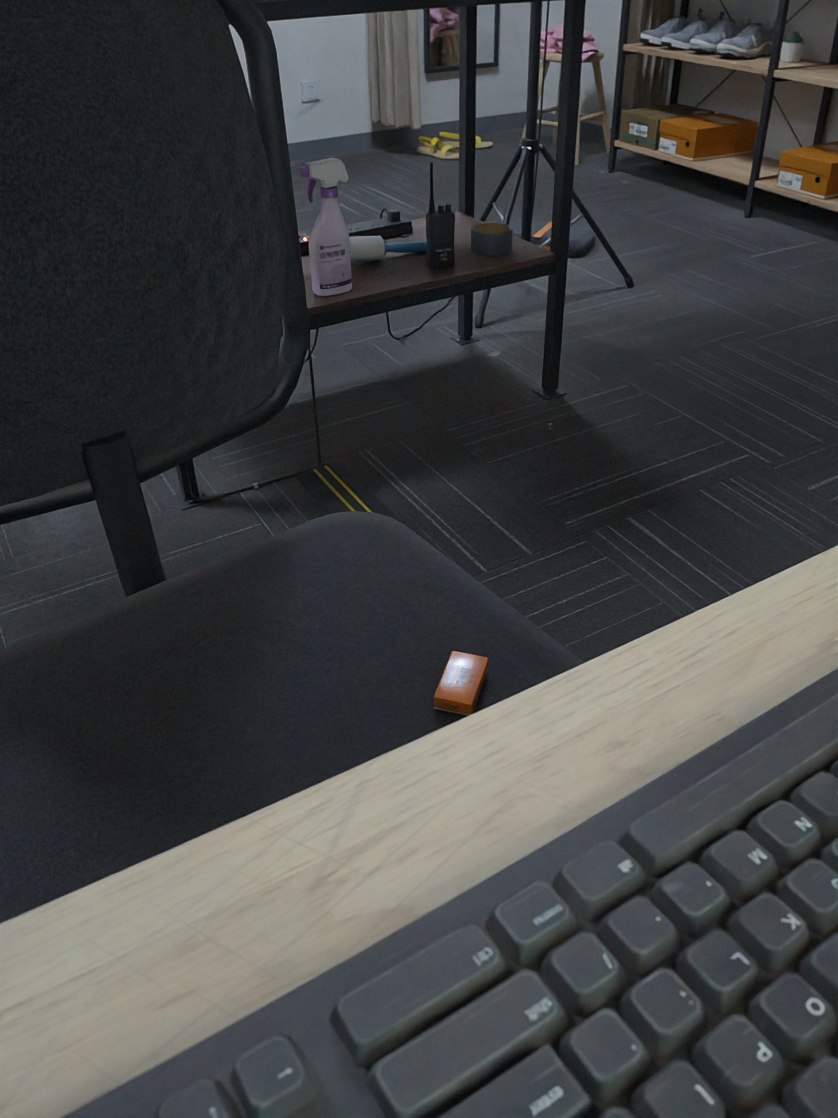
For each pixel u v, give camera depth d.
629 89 3.749
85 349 0.730
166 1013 0.230
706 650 0.339
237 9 0.714
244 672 0.725
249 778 0.637
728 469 1.867
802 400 2.115
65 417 0.755
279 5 1.403
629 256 2.973
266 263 0.832
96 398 0.761
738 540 1.663
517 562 1.621
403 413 2.091
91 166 0.668
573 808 0.282
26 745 0.657
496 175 3.875
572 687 0.325
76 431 0.770
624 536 1.680
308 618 0.776
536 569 1.603
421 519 1.737
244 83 0.746
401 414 2.087
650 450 1.935
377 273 1.863
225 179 0.757
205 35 0.705
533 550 1.650
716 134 3.451
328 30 3.945
